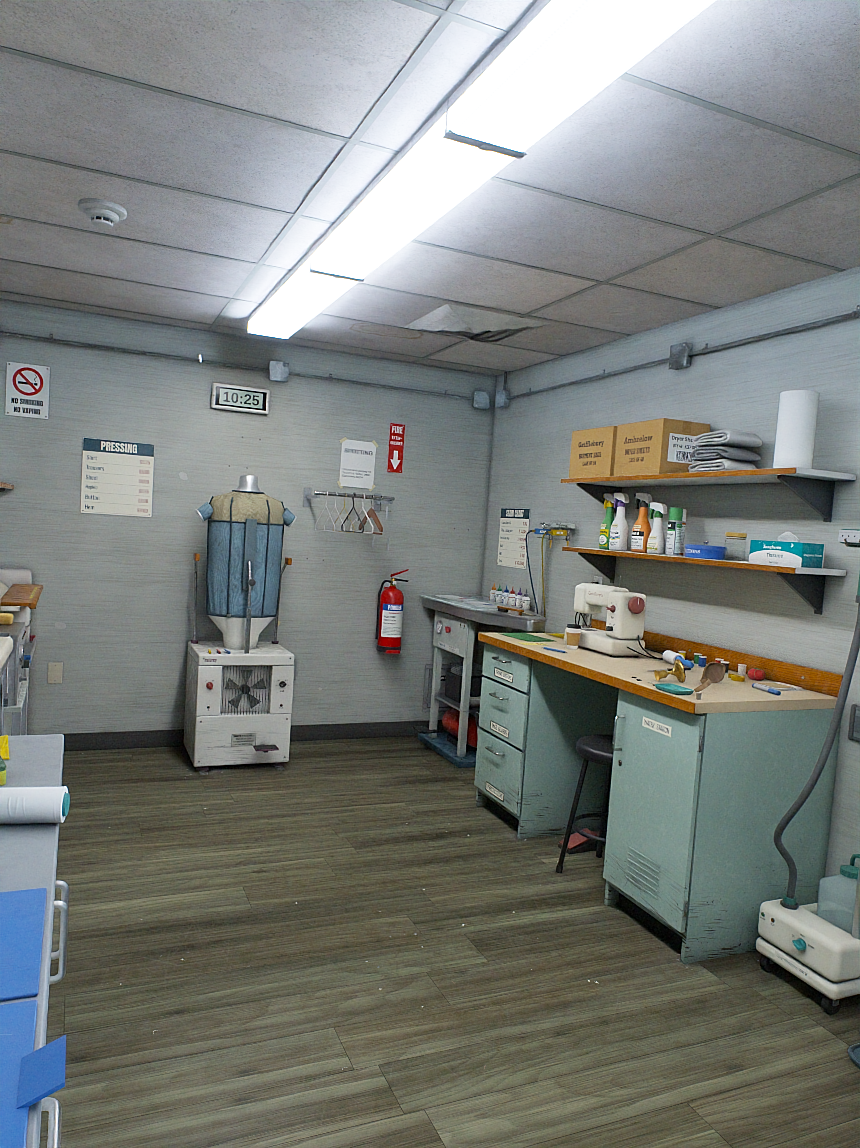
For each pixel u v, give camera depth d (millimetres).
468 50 1721
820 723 2789
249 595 4298
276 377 4678
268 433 4728
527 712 3590
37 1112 610
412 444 5087
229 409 4603
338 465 4911
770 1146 1862
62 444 4305
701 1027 2304
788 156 2078
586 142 2076
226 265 3314
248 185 2492
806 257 2780
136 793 3873
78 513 4366
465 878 3180
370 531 5029
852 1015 2415
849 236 2568
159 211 2761
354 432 4931
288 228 2835
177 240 3047
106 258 3328
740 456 3086
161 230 2949
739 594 3282
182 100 2002
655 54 1681
